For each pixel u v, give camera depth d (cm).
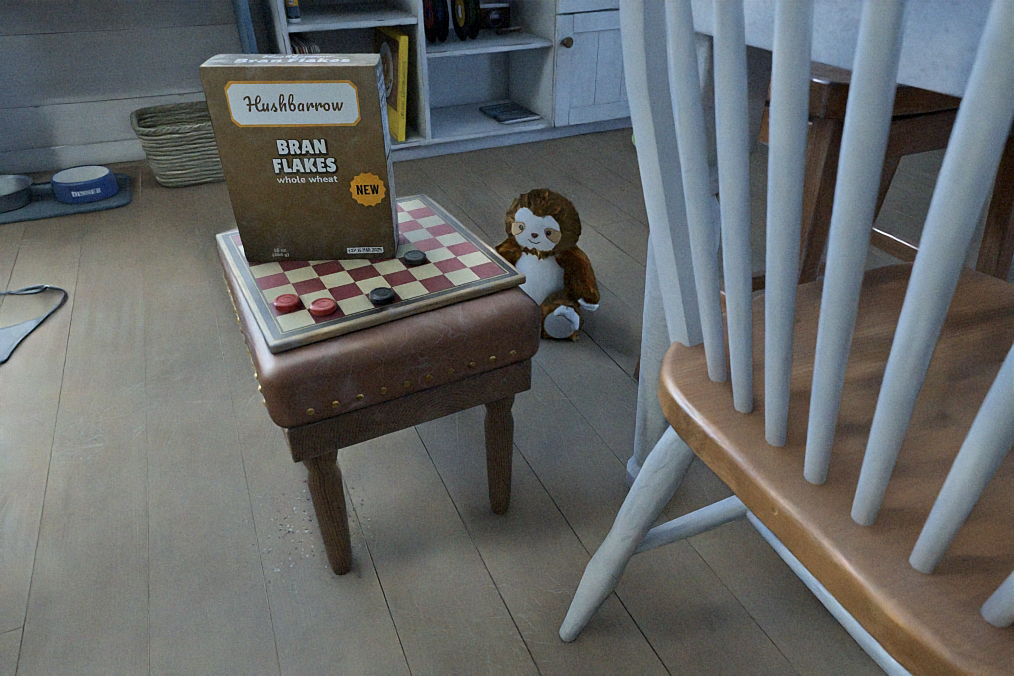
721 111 39.5
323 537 88.6
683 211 55.5
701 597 89.9
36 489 106.6
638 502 68.2
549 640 84.8
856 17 48.7
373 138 78.9
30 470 110.0
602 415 120.5
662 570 93.3
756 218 191.1
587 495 104.7
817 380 40.2
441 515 101.5
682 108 44.4
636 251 174.4
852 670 81.8
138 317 148.4
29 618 88.2
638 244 177.8
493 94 268.6
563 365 133.1
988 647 35.8
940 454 47.7
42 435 116.9
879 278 68.7
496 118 246.7
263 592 90.8
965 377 55.0
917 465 46.8
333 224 84.5
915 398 35.0
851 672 81.6
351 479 107.8
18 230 185.3
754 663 82.4
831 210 85.4
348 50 238.7
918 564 39.4
